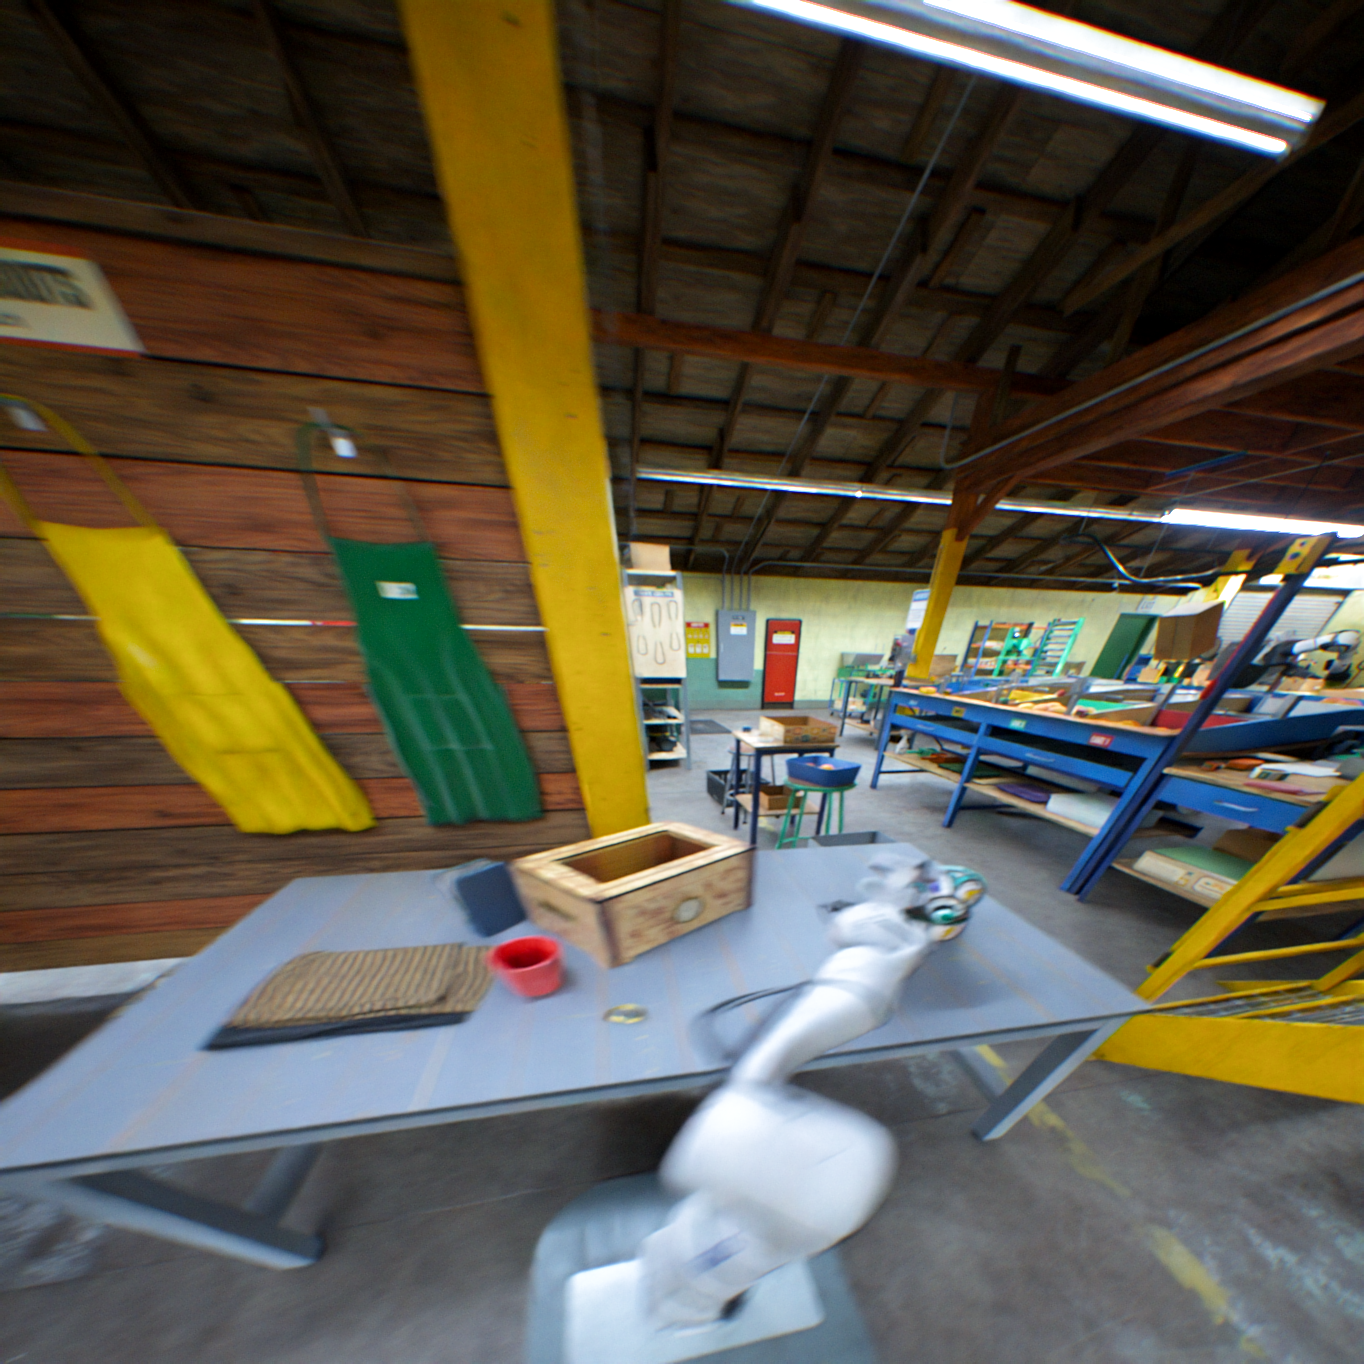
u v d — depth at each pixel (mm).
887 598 8178
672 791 4081
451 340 875
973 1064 1232
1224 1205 1120
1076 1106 1354
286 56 2216
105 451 885
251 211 2883
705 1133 265
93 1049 687
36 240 733
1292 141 1889
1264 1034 1083
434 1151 1199
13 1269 963
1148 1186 1156
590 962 894
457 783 1410
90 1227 1033
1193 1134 1283
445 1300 931
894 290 3391
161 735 1173
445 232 3056
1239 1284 981
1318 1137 1282
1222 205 2506
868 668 8956
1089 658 9711
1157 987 1284
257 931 964
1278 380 2547
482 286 803
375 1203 1087
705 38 2316
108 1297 925
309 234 769
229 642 1087
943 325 3794
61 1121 586
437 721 1288
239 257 776
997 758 5545
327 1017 727
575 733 1348
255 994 748
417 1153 1194
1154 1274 993
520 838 1620
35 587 988
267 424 901
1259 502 5064
